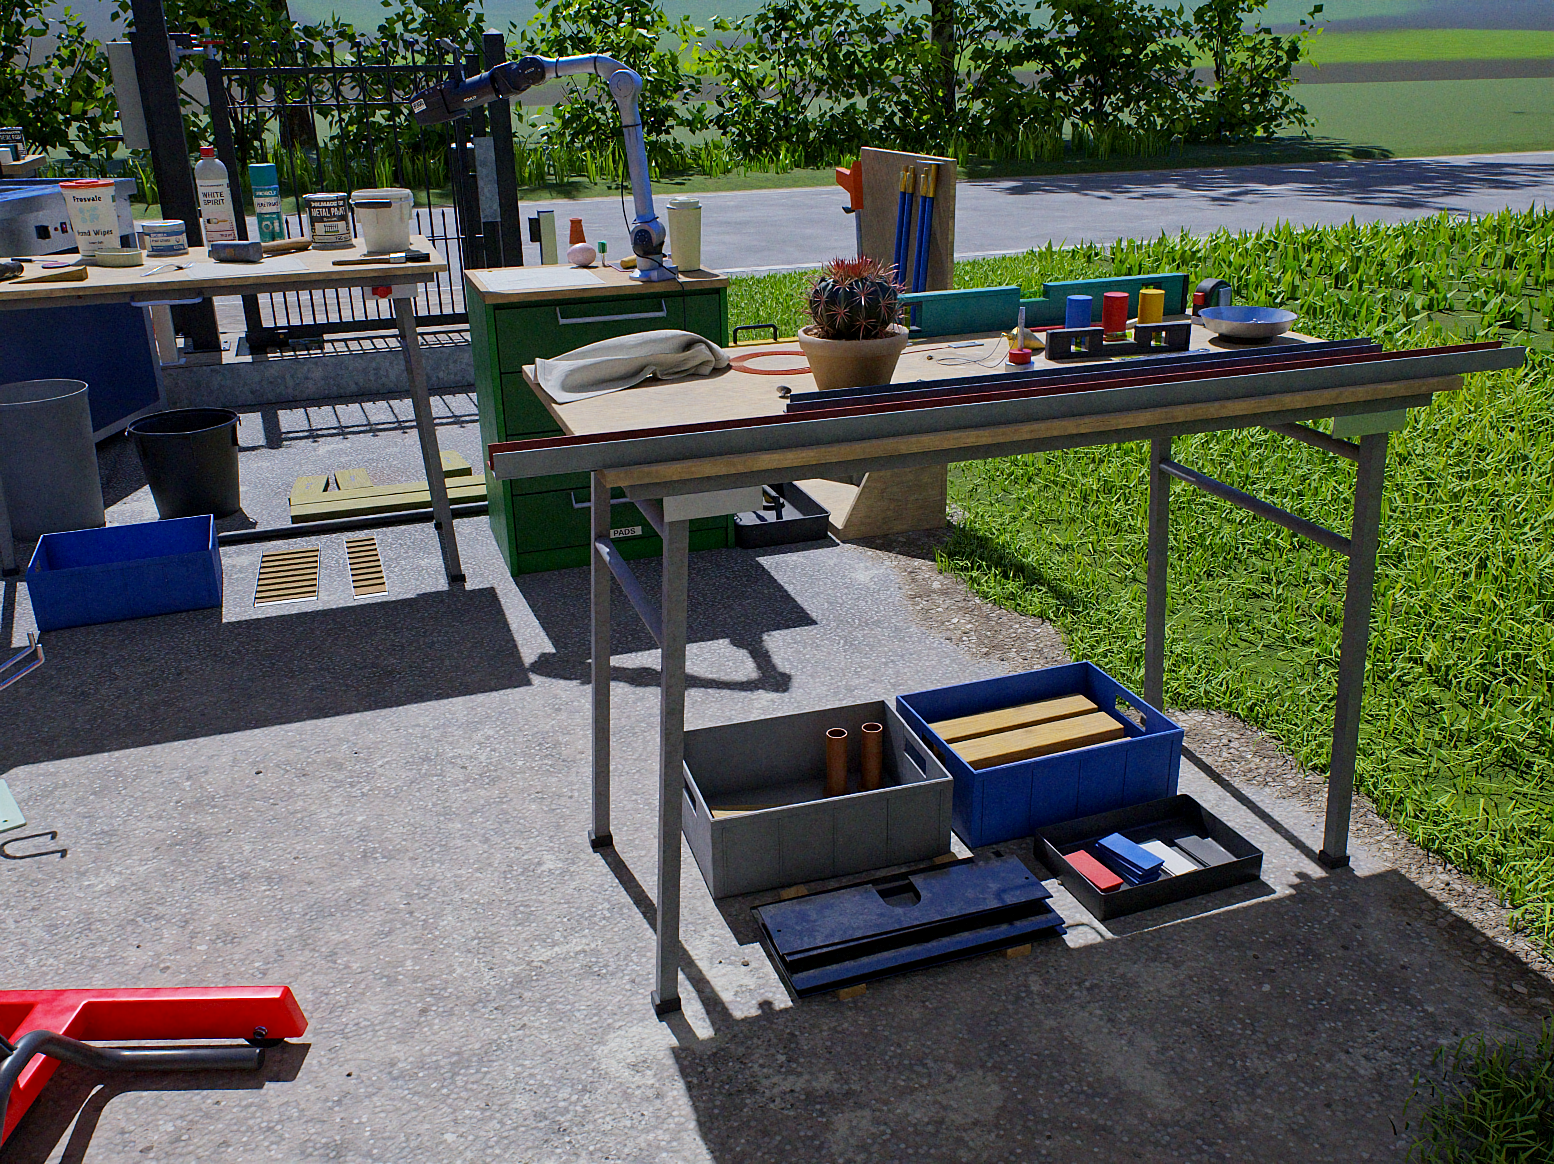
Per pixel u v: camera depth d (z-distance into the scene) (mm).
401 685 2812
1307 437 1978
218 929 2024
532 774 2450
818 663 2878
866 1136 1613
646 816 2306
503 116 5370
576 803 2351
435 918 2041
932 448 1587
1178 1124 1622
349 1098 1688
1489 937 1952
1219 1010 1814
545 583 3350
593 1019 1819
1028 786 2179
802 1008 1833
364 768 2481
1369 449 1858
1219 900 2049
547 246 5396
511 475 1446
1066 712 2423
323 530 3742
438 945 1978
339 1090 1701
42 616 3092
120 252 3159
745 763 2338
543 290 3155
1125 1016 1806
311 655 2963
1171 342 1999
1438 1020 1788
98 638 3073
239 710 2715
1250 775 2401
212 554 3200
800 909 1949
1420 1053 1730
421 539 3678
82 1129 1646
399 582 3374
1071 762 2193
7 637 3088
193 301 2865
